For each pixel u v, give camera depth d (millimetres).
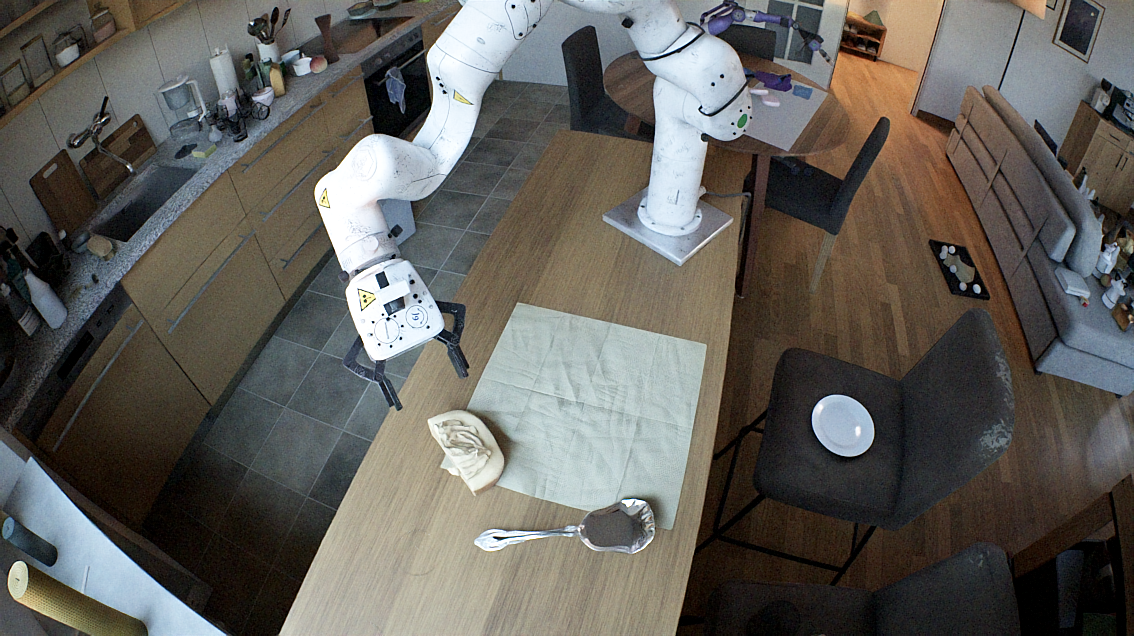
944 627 632
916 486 950
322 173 2216
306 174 2107
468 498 663
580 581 592
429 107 3000
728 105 715
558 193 1100
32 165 1131
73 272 1215
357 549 606
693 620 1142
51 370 1013
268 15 2129
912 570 1494
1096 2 2263
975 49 3269
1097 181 3118
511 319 868
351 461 1820
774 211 2833
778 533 1645
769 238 2672
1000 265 2538
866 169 1841
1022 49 3027
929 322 2289
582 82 2461
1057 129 3339
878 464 1068
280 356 2134
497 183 2963
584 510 655
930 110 3879
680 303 895
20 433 890
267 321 2068
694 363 811
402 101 2581
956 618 615
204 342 1705
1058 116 3248
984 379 866
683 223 991
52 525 635
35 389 934
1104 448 1698
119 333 1284
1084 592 1045
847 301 2377
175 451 1596
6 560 547
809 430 1138
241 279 1857
